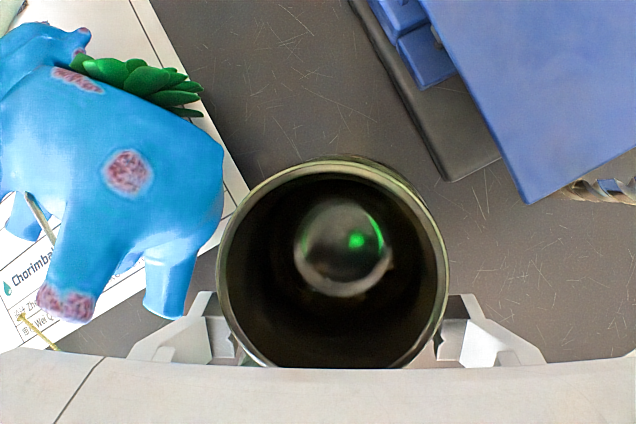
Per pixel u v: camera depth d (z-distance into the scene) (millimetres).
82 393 89
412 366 226
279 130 222
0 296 247
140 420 84
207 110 225
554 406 86
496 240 217
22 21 231
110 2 225
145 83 165
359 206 210
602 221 211
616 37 137
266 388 94
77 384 91
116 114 151
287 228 211
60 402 86
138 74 161
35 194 163
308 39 217
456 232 218
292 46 218
